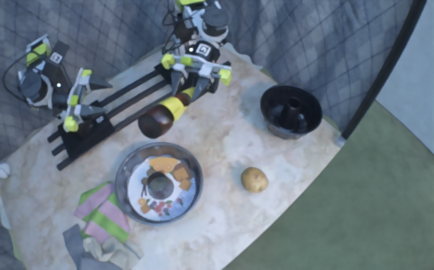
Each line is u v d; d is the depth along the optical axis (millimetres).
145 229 716
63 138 857
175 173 810
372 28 550
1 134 755
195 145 866
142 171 814
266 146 861
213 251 683
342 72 729
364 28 566
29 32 630
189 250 684
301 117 919
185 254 678
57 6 659
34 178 795
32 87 420
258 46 980
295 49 839
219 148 859
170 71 1006
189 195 771
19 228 685
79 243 662
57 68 402
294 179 795
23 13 563
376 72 620
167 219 731
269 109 925
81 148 833
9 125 778
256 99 969
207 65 550
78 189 779
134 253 667
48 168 818
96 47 897
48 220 713
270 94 891
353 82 732
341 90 790
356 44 622
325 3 628
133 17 928
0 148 794
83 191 775
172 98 522
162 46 1234
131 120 905
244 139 876
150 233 710
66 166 821
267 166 822
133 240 696
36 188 774
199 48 558
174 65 583
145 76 1018
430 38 1195
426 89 1467
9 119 767
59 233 692
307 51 816
